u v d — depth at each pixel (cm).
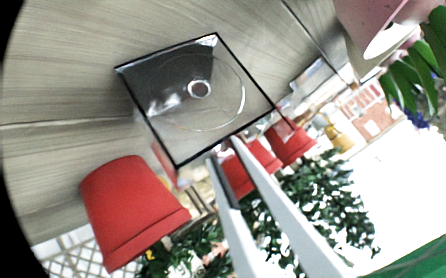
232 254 8.1
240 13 17.0
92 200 20.8
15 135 11.5
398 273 166.9
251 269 7.4
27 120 11.6
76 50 10.7
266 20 20.1
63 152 16.3
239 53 21.9
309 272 6.4
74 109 13.8
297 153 67.6
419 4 11.3
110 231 19.5
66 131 14.8
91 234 203.3
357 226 64.2
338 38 39.2
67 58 10.6
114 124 18.1
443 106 31.9
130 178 22.5
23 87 9.9
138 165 24.3
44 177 16.9
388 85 49.5
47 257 149.1
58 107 12.7
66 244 178.2
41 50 9.2
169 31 14.0
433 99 26.4
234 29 18.2
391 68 34.6
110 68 13.2
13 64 8.5
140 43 13.3
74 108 13.7
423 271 158.8
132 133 21.3
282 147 70.0
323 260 6.3
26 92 10.2
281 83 39.8
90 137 17.3
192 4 13.4
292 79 42.3
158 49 14.7
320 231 38.0
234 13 16.6
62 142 15.4
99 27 10.6
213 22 16.0
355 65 32.9
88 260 175.4
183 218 22.9
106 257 18.9
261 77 31.1
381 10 10.1
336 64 57.4
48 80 10.8
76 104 13.6
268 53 26.2
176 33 14.5
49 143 14.4
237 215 9.5
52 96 11.7
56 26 8.9
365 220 65.6
